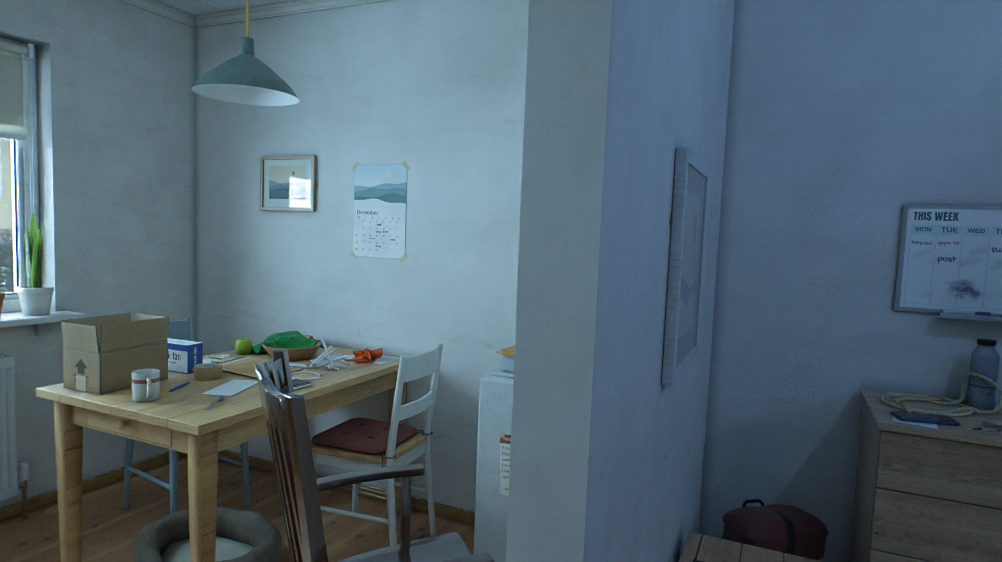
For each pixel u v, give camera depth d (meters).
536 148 0.886
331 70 3.056
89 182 2.963
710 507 2.420
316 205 3.143
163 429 1.981
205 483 1.912
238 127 3.333
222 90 2.498
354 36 2.988
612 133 0.876
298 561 1.346
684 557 1.754
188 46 3.392
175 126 3.354
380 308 3.016
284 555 2.530
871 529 1.803
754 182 2.287
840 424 2.215
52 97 2.791
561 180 0.873
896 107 2.091
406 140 2.900
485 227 2.755
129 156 3.133
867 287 2.156
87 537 2.611
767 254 2.283
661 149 1.208
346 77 3.021
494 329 2.766
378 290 3.014
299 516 1.257
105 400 2.049
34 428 2.818
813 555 2.012
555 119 0.871
